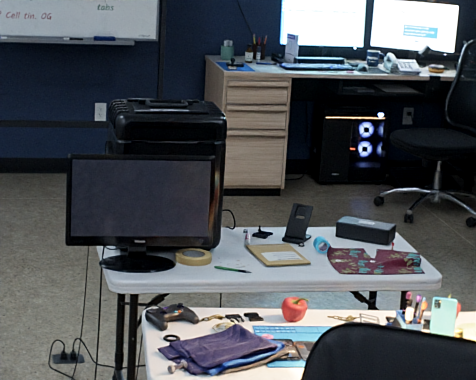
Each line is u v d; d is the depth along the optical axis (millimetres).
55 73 8090
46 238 6899
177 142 4634
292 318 4096
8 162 8167
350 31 8194
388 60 8111
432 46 8263
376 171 8394
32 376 5129
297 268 4652
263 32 8305
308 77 7794
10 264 6448
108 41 7553
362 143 8538
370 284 4589
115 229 4499
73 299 6011
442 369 2779
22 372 5162
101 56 8124
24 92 8080
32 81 8073
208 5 8185
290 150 8547
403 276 4633
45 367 5223
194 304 6039
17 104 8090
